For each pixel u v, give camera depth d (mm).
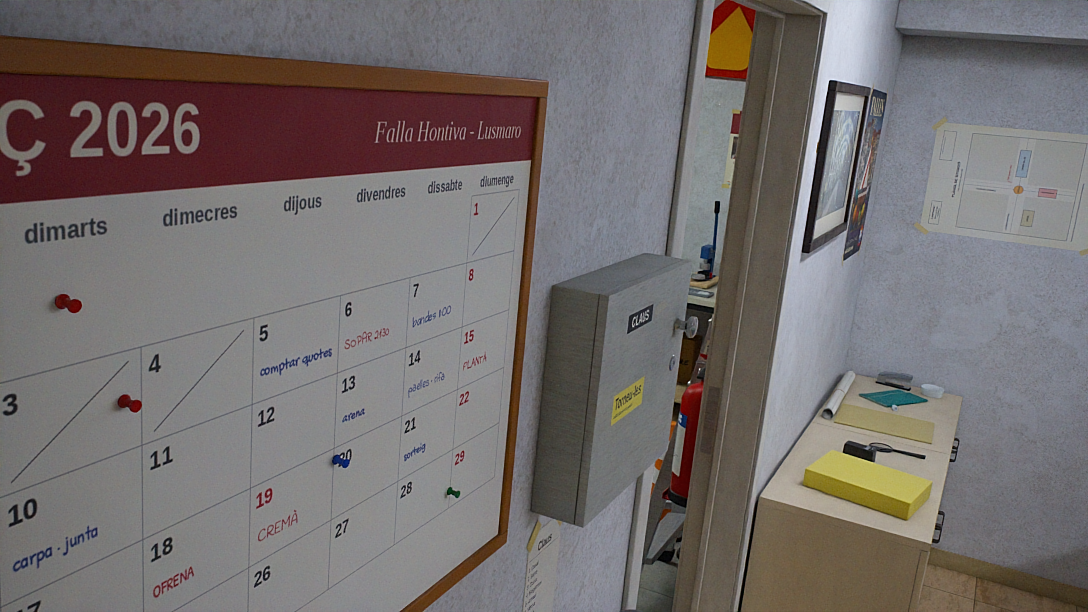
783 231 2360
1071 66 3398
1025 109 3486
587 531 1425
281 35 655
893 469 2775
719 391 2509
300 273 703
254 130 633
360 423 811
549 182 1080
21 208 494
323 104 691
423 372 888
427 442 920
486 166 921
